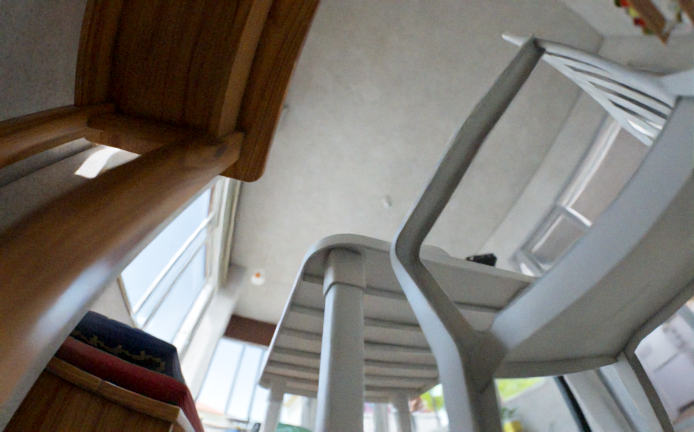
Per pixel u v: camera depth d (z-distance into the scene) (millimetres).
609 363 294
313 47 1731
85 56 280
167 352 426
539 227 2049
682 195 155
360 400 270
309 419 2419
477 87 1858
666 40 798
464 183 2331
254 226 2601
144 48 341
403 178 2315
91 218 143
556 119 1947
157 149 270
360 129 2084
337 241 520
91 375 286
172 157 264
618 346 307
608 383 1001
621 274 212
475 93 1886
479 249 2762
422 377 959
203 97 397
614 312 261
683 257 208
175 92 389
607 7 1047
